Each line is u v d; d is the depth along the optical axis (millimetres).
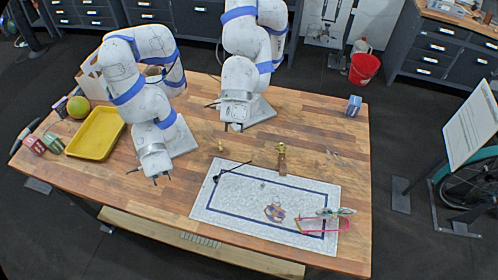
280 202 811
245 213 786
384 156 1957
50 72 2628
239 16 569
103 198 809
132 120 589
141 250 1480
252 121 1021
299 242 732
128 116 577
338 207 802
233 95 565
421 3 1965
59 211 1609
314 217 733
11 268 1315
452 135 1255
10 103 2308
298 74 2604
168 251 1484
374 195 1742
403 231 1573
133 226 1370
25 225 1523
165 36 577
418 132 2126
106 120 1029
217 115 1059
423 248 1498
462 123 1183
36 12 3056
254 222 768
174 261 1448
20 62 2792
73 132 988
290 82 2518
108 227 1530
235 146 956
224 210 791
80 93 1068
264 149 949
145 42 562
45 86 2469
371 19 2705
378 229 1586
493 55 1889
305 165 907
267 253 721
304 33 3074
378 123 2183
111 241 1504
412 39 2058
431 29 1938
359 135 1001
